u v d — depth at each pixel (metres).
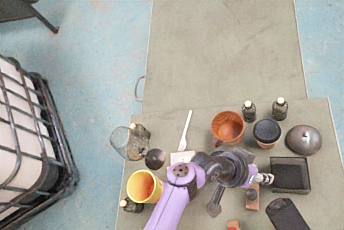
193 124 0.845
